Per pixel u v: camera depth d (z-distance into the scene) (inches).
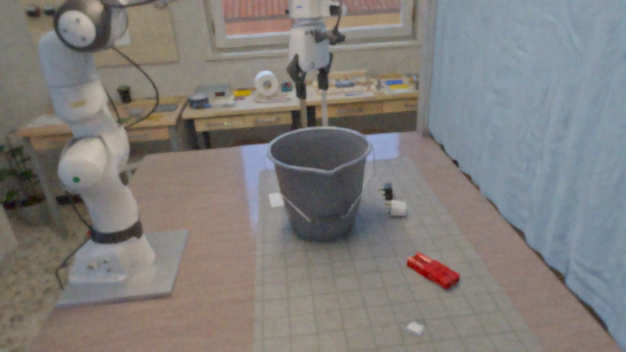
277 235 53.75
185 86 117.72
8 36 107.74
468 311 41.12
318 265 48.22
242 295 44.59
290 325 40.63
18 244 111.72
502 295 42.78
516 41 49.19
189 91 118.43
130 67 114.03
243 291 45.12
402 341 38.36
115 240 45.18
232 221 57.16
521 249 49.08
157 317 42.42
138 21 108.35
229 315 42.19
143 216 59.36
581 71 39.20
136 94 117.31
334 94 107.28
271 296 44.20
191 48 113.50
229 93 111.88
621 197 35.90
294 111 105.63
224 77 117.73
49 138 100.80
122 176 127.46
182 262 49.93
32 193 126.89
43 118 106.17
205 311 42.83
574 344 37.26
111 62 112.01
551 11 42.43
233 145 117.41
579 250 41.21
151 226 57.02
